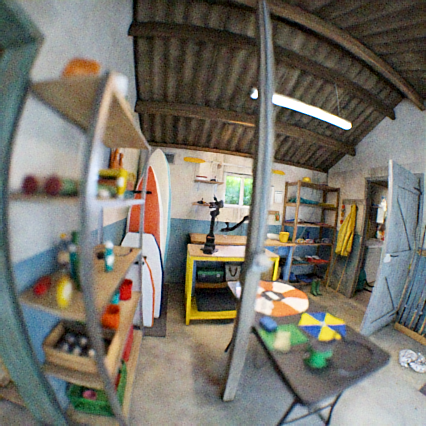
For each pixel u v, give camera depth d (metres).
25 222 0.583
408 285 1.558
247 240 0.958
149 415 0.756
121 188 0.974
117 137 1.192
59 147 0.790
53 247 0.808
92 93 0.591
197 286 2.567
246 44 1.382
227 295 2.297
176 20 1.245
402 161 1.812
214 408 0.885
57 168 0.805
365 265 2.988
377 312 1.479
